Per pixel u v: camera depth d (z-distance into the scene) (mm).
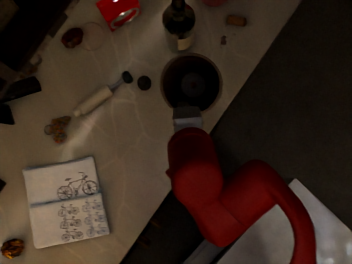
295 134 2388
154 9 1496
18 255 1426
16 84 1443
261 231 1441
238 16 1492
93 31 1493
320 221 1442
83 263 1445
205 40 1488
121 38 1491
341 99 2398
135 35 1491
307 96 2400
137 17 1495
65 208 1443
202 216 840
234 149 2385
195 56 1078
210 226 844
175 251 2354
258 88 2405
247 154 2383
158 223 1745
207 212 840
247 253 1437
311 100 2399
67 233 1435
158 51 1487
